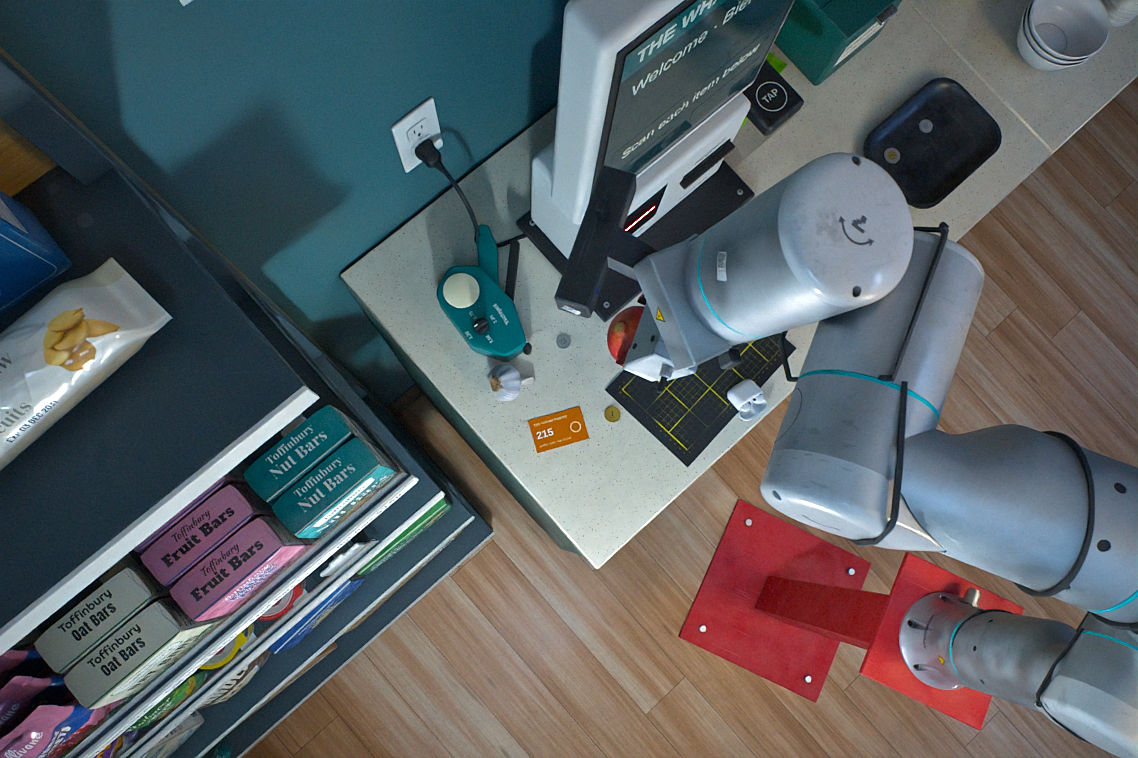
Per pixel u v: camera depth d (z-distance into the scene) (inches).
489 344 43.09
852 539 20.78
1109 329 87.68
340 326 51.55
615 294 45.36
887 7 44.44
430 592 77.68
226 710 55.54
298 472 28.89
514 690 76.97
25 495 21.47
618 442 44.59
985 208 48.56
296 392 22.42
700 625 78.82
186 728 52.35
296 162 33.48
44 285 22.33
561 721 76.90
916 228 19.85
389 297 44.75
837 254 17.31
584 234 23.20
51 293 19.98
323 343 51.82
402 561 58.00
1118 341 87.56
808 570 80.50
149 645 27.62
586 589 78.94
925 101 49.04
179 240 23.01
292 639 51.97
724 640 78.79
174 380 22.24
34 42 20.81
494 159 46.46
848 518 18.38
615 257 23.23
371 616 71.61
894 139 48.58
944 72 49.72
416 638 76.94
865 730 79.12
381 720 75.58
